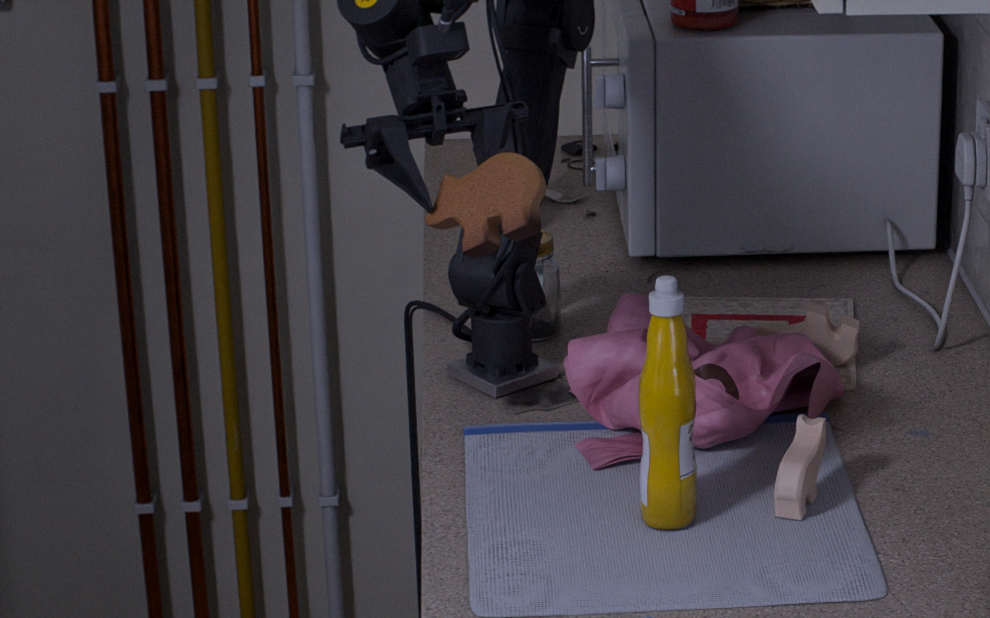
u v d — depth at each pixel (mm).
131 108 3201
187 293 3311
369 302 3351
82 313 3302
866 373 2547
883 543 2186
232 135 3234
